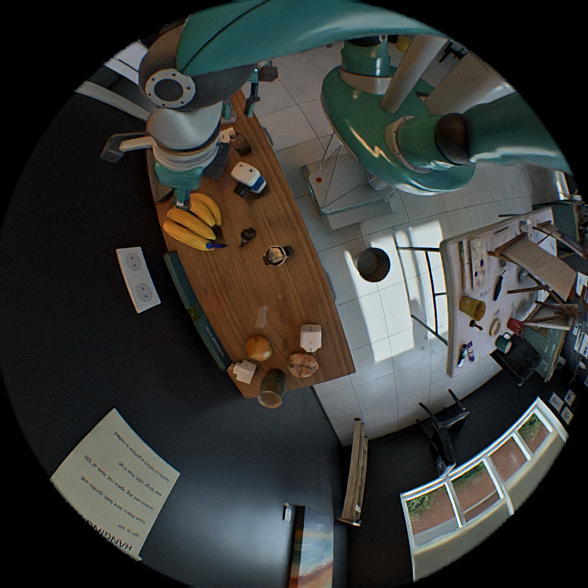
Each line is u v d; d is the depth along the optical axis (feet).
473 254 1.711
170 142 0.239
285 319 1.632
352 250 4.190
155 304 1.233
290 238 1.431
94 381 0.534
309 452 3.053
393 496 3.237
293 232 1.415
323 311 1.583
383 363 5.000
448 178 0.981
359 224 3.996
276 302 1.594
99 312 0.716
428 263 2.872
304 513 1.473
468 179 0.943
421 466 3.833
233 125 1.136
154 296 1.242
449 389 5.164
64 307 0.445
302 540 0.969
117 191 0.907
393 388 5.268
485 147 0.267
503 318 1.897
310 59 2.244
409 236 3.935
